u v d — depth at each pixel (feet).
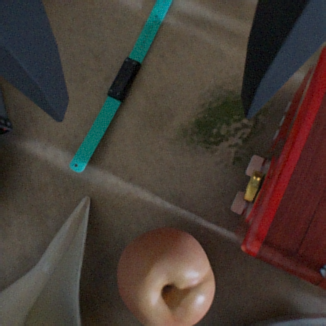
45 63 0.250
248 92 0.267
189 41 0.999
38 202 1.034
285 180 0.573
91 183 1.004
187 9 1.015
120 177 0.986
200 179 0.931
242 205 0.814
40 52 0.243
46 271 0.849
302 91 0.663
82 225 0.938
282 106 0.911
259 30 0.242
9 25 0.205
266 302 0.849
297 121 0.585
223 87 0.955
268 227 0.578
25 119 1.088
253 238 0.586
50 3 1.133
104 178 0.997
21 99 1.102
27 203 1.042
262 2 0.239
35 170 1.052
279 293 0.845
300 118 0.583
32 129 1.076
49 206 1.023
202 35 0.992
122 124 1.009
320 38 0.193
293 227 0.567
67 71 1.078
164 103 0.988
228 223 0.897
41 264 0.851
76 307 0.840
